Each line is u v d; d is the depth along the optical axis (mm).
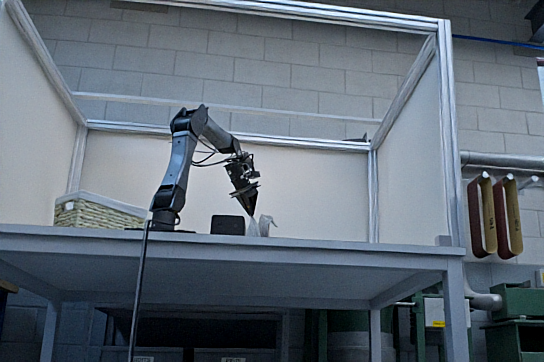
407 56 3752
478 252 3275
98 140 2434
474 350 3174
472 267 3339
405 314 3169
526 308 2800
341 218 2518
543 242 3484
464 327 1421
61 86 2068
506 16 4034
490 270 3358
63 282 1985
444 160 1588
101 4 3448
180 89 3359
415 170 1979
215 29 3540
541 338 3107
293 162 2566
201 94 3376
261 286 2037
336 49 3664
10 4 1598
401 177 2160
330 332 2659
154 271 1753
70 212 1460
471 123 3673
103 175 2388
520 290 2826
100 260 1592
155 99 2257
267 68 3520
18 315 2783
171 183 1439
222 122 3341
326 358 2376
